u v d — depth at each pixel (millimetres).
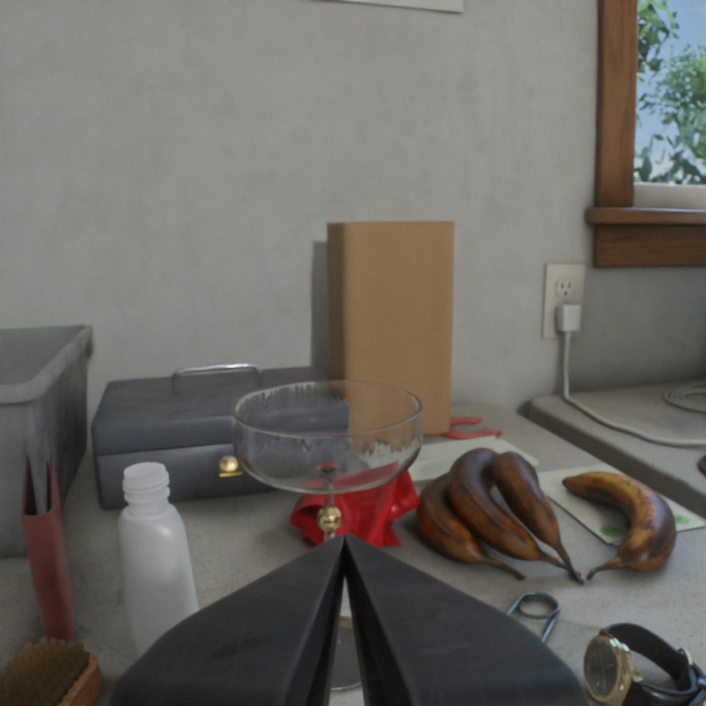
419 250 715
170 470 588
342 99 794
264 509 583
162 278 787
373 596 97
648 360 1005
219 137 767
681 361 1024
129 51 718
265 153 785
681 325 1008
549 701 64
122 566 339
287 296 833
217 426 591
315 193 812
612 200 906
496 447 717
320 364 865
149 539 320
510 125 858
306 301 840
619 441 736
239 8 738
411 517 562
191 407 615
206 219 785
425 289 728
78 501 601
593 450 764
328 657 111
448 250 723
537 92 857
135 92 731
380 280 712
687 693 303
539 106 862
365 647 113
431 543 500
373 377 736
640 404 880
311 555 121
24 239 735
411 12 790
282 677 70
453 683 67
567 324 917
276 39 757
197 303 805
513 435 768
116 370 797
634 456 694
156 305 793
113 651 382
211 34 737
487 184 868
